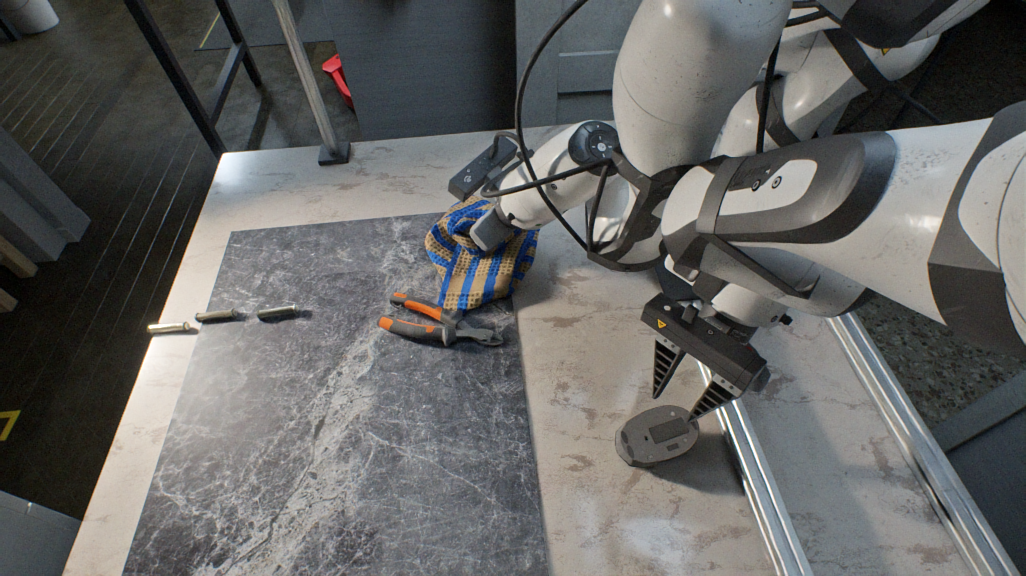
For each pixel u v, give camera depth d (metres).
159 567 0.604
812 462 0.660
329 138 1.029
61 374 1.585
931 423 1.416
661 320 0.531
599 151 0.583
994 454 1.031
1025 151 0.190
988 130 0.211
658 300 0.543
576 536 0.614
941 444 1.138
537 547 0.606
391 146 1.088
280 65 2.689
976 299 0.204
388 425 0.704
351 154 1.075
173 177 2.152
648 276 0.854
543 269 0.870
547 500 0.640
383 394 0.733
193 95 1.916
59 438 1.458
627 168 0.503
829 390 0.721
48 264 1.869
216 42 2.853
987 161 0.204
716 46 0.344
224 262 0.896
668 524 0.620
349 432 0.700
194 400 0.735
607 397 0.723
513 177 0.682
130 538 0.626
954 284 0.209
